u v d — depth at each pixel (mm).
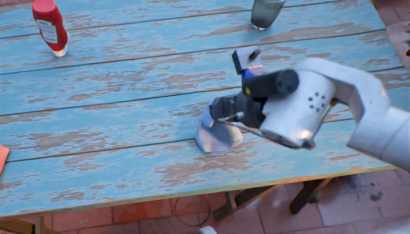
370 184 1507
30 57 876
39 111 809
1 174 737
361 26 903
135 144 763
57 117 797
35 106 811
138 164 741
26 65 865
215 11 935
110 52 879
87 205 706
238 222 1444
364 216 1446
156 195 710
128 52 878
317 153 745
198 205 1478
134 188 717
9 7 958
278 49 874
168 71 850
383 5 1967
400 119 363
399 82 823
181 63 860
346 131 768
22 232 1129
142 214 1465
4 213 699
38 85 838
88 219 1460
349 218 1443
